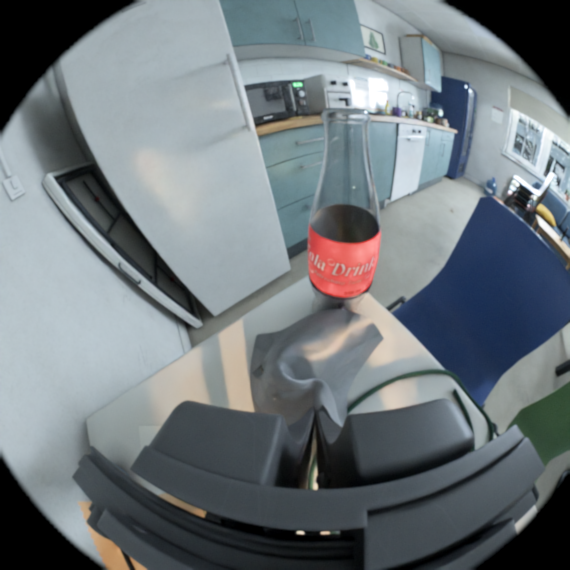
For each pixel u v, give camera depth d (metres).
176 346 0.901
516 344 0.234
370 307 0.226
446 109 1.142
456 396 0.133
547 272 0.128
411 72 0.753
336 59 0.638
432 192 1.721
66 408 0.144
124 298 0.625
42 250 0.196
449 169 1.870
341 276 0.126
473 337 0.376
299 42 0.382
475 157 1.588
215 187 0.635
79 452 0.106
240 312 1.162
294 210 1.027
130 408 0.186
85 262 0.418
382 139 0.930
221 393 0.194
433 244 1.217
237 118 0.474
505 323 0.270
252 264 1.025
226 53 0.238
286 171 0.825
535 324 0.173
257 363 0.189
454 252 0.389
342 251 0.110
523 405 0.361
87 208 0.441
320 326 0.140
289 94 0.628
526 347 0.199
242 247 0.913
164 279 1.026
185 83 0.275
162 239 0.640
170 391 0.200
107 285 0.529
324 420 0.079
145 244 0.977
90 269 0.441
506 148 0.933
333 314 0.148
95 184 0.528
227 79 0.332
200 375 0.210
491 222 0.250
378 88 0.993
